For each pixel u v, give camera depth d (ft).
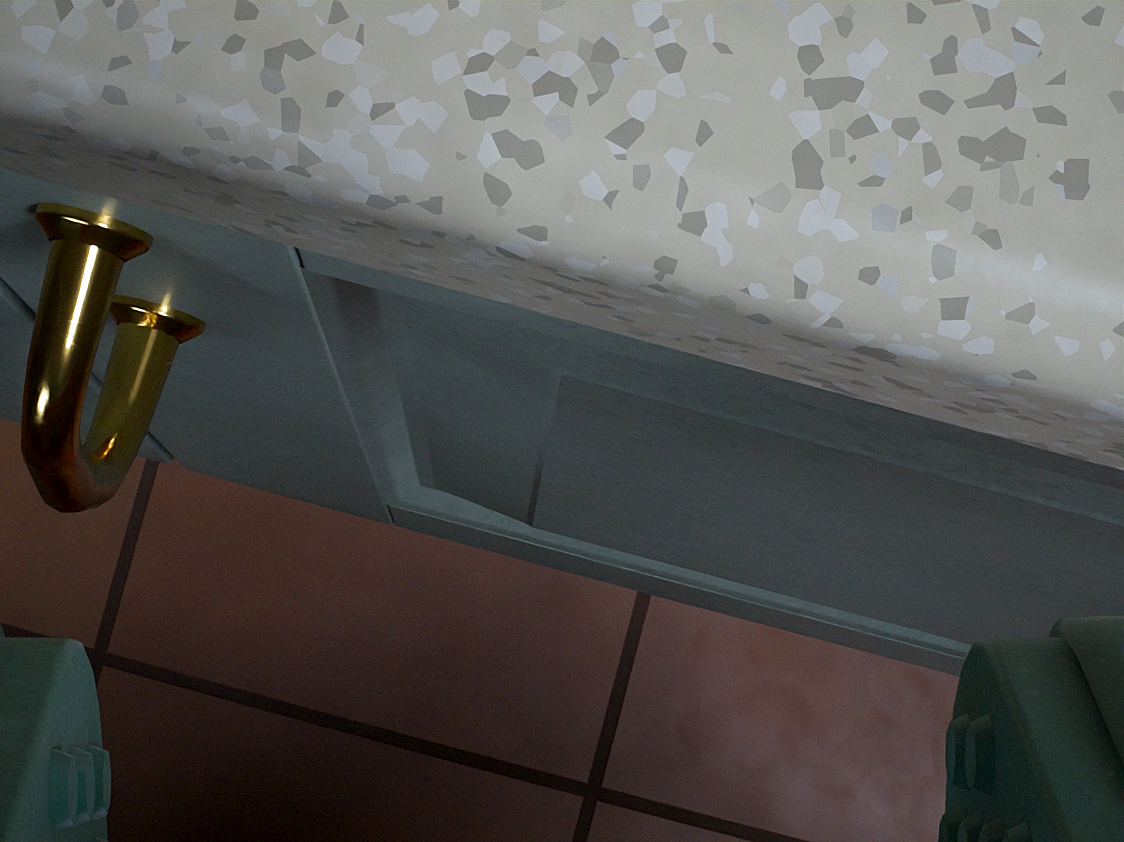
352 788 3.582
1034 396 0.687
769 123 0.663
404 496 2.864
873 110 0.665
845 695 3.623
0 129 0.699
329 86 0.662
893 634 2.881
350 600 3.612
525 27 0.664
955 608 2.441
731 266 0.669
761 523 2.191
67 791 0.329
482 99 0.661
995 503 1.748
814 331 0.685
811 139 0.663
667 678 3.617
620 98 0.662
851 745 3.616
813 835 3.599
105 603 3.598
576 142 0.662
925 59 0.667
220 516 3.618
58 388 1.557
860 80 0.665
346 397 2.077
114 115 0.670
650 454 1.956
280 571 3.613
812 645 3.630
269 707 3.591
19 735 0.326
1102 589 2.035
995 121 0.666
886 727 3.620
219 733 3.584
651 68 0.664
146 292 1.793
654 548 2.622
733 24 0.666
